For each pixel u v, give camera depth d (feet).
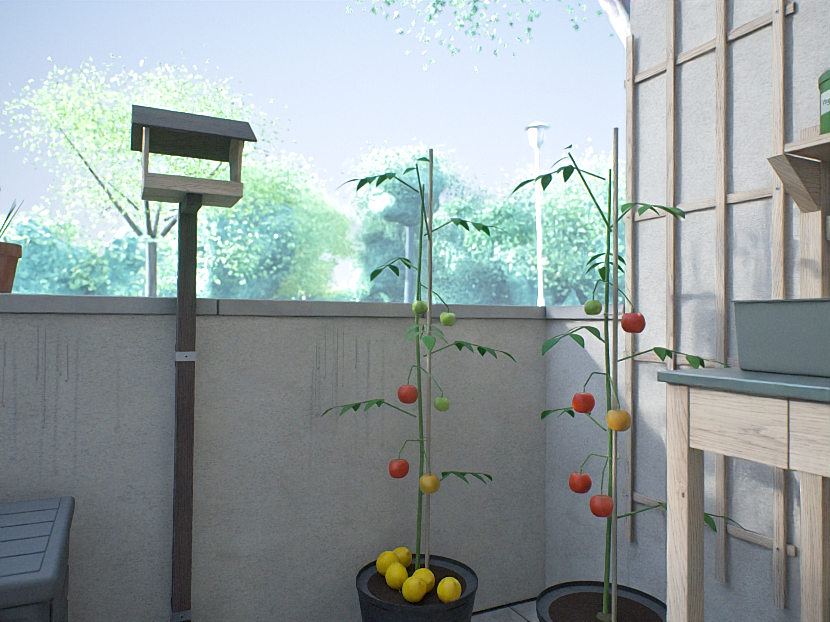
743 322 3.617
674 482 3.524
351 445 5.814
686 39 5.239
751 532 4.594
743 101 4.750
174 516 4.936
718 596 4.870
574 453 6.422
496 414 6.567
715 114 4.971
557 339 4.158
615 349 4.587
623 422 4.347
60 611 3.643
